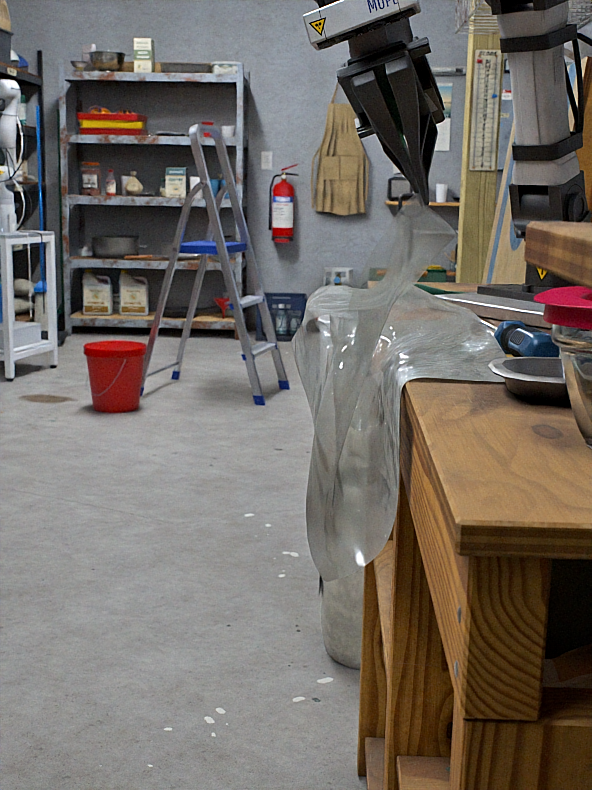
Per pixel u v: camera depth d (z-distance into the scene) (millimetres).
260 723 1952
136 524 3061
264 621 2404
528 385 738
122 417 4427
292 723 1954
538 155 1169
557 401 738
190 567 2730
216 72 6383
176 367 5270
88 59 6559
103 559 2775
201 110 6796
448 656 563
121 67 6589
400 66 827
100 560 2767
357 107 880
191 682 2106
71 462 3713
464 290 1532
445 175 6821
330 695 2064
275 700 2039
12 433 4114
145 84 6751
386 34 836
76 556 2793
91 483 3463
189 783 1753
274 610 2467
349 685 2106
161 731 1917
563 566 1231
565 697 535
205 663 2190
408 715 1049
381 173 6834
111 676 2124
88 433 4139
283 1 6636
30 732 1904
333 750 1864
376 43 842
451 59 6669
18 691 2055
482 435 645
